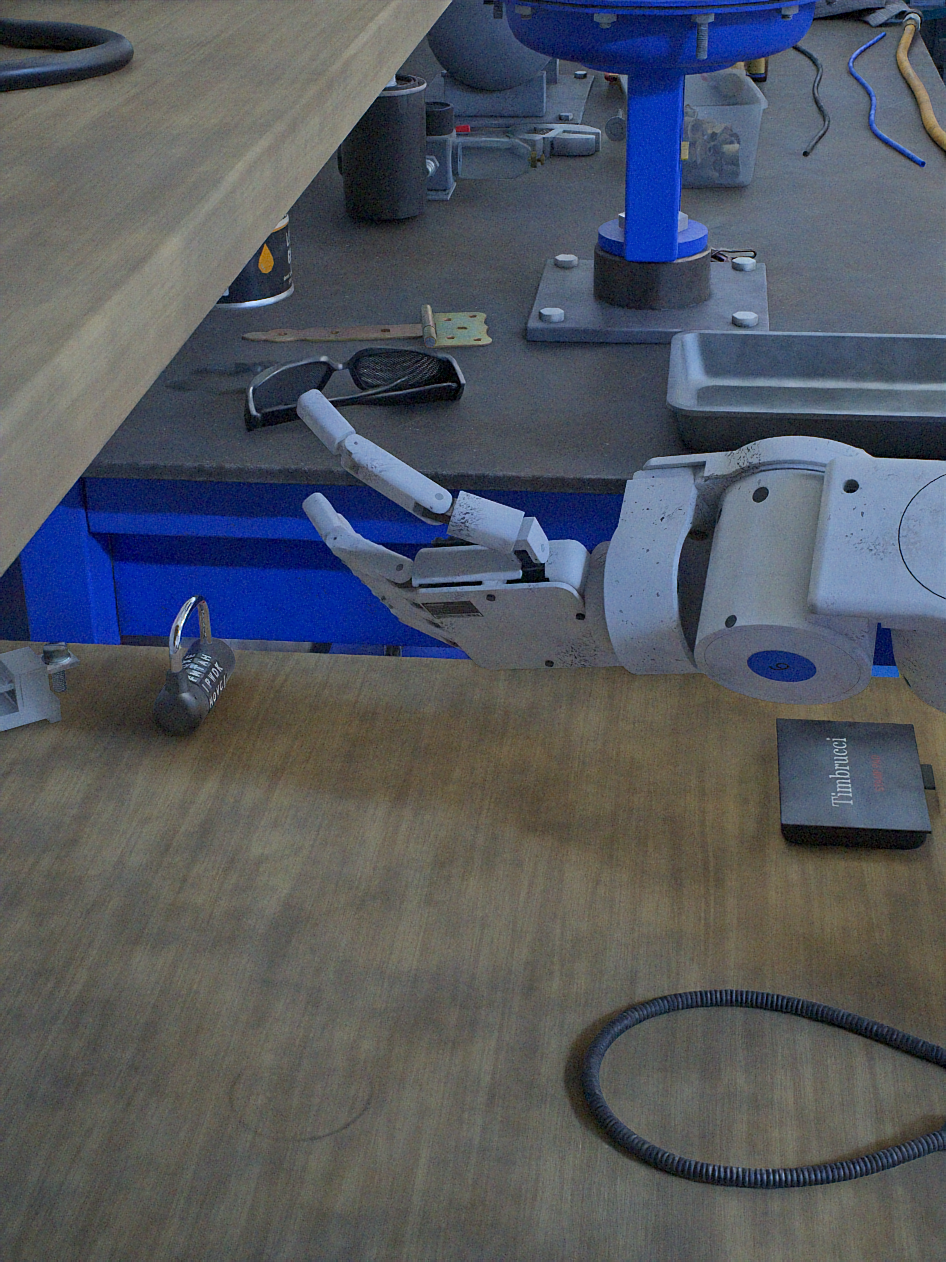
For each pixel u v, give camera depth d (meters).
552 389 1.342
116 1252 0.757
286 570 1.355
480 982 0.906
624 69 1.373
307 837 1.019
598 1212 0.772
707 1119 0.819
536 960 0.920
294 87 0.444
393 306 1.518
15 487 0.257
